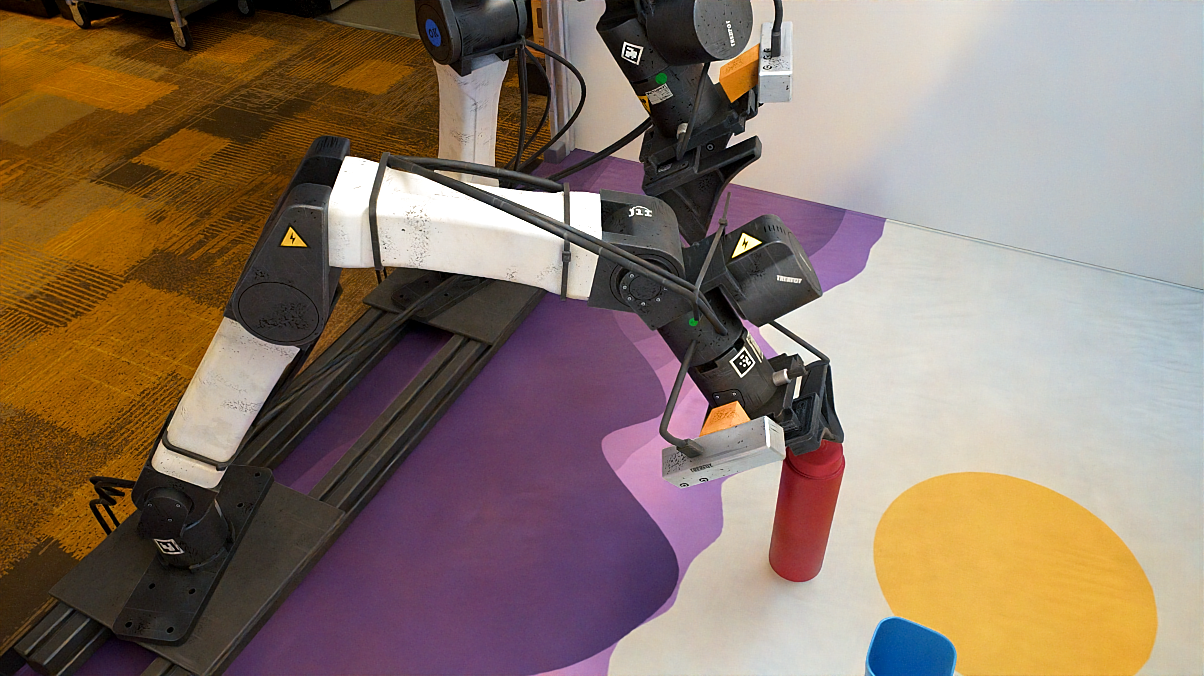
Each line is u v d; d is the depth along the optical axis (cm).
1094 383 106.9
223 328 65.2
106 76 394.0
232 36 422.4
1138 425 101.7
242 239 297.1
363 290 274.6
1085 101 111.4
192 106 370.0
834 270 124.8
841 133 128.6
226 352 66.9
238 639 80.6
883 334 114.6
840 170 132.3
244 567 85.7
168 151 342.6
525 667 82.2
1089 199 118.6
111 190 322.7
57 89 385.9
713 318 63.1
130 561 86.6
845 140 129.0
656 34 65.1
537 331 117.1
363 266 61.5
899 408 104.9
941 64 116.5
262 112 364.1
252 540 88.0
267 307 61.6
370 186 59.7
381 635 85.1
